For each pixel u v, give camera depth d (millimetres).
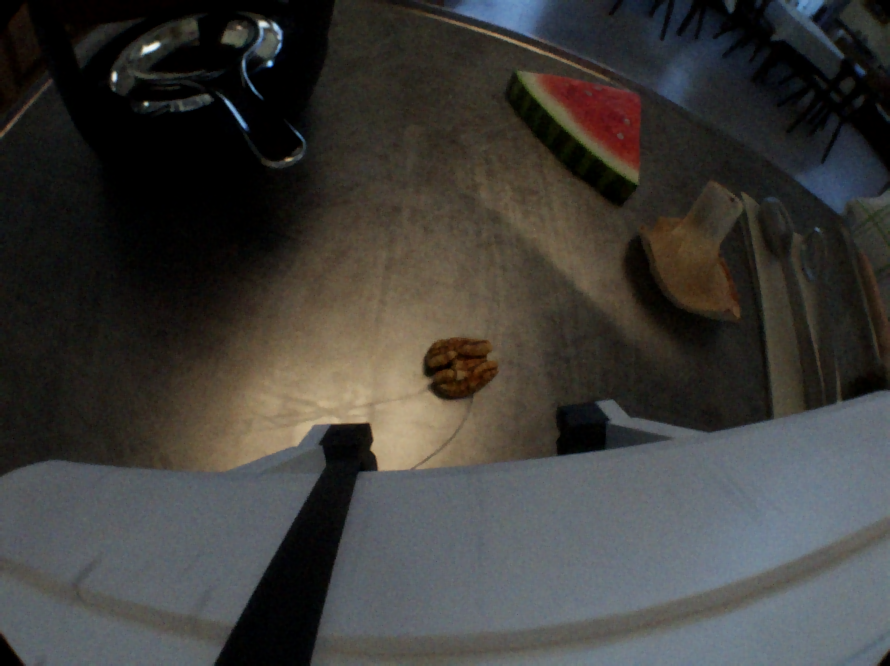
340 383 195
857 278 365
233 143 199
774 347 268
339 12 318
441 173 259
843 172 2712
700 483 55
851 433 56
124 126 186
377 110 271
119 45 202
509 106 303
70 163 203
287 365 193
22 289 168
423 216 242
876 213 348
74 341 168
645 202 296
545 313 235
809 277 310
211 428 173
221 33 201
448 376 195
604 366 231
